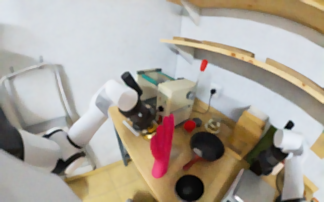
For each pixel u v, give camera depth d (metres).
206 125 0.718
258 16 0.359
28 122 0.495
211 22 0.631
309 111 0.237
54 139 0.230
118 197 0.935
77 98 0.691
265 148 0.370
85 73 0.652
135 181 1.133
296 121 0.314
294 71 0.207
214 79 0.767
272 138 0.338
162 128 0.295
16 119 0.383
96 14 0.503
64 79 0.580
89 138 0.296
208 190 0.367
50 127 0.579
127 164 1.283
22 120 0.456
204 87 0.863
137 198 0.956
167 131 0.313
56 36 0.430
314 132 0.202
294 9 0.126
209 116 0.830
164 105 0.579
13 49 0.270
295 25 0.197
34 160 0.112
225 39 0.599
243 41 0.504
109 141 1.047
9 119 0.371
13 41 0.249
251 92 0.553
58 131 0.254
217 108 0.803
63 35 0.454
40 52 0.408
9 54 0.260
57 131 0.251
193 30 0.781
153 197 0.981
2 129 0.052
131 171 1.242
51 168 0.169
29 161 0.099
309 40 0.157
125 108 0.315
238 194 0.266
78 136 0.271
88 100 0.749
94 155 1.014
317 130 0.184
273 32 0.328
